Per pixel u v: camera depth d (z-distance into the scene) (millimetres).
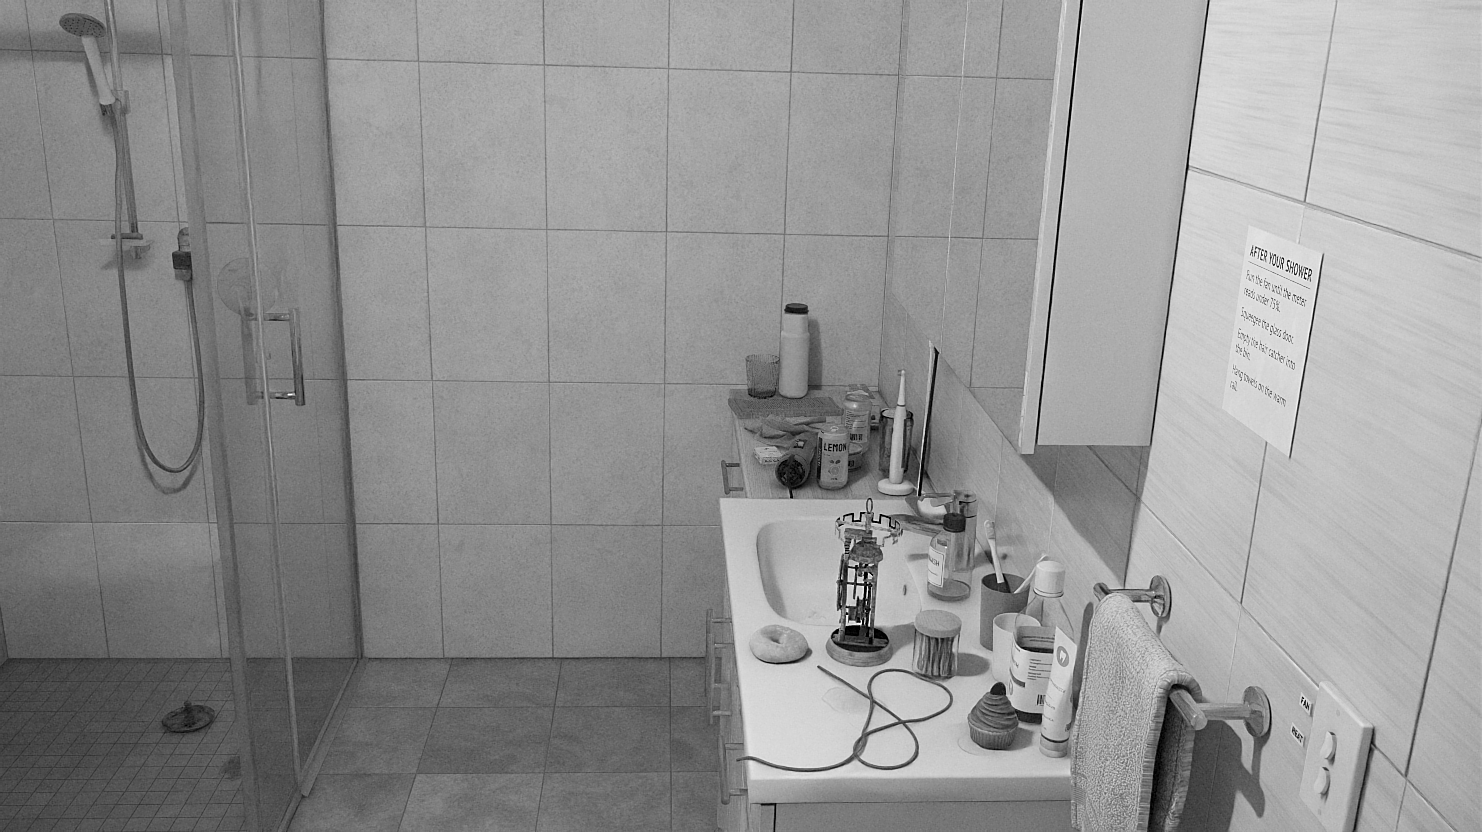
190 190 2240
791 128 3207
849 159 3238
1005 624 1855
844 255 3310
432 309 3288
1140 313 1472
